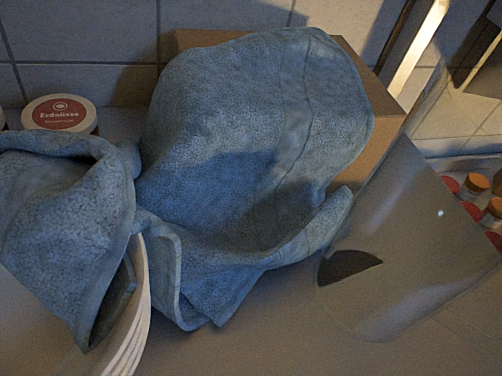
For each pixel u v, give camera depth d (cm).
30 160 20.7
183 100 27.8
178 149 27.6
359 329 30.0
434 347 30.1
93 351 18.8
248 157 30.8
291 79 32.6
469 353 30.2
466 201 62.8
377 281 33.3
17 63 37.7
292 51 33.3
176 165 28.0
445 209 41.2
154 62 41.6
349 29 44.9
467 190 67.8
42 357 20.0
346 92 32.9
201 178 29.8
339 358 28.1
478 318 32.6
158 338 26.8
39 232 18.0
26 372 19.4
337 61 35.8
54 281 18.0
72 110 31.9
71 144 19.9
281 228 34.8
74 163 21.4
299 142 30.2
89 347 18.6
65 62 39.0
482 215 61.0
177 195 29.1
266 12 40.4
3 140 21.6
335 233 32.8
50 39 36.7
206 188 31.2
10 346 20.1
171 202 29.2
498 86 52.5
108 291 19.7
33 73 38.9
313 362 27.6
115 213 18.6
